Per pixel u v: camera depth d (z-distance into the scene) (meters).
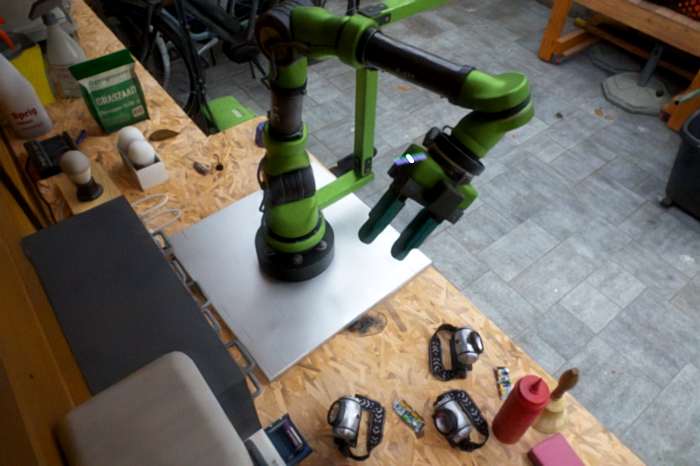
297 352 0.942
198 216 1.185
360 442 0.856
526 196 2.621
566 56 3.396
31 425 0.295
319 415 0.884
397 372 0.941
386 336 0.990
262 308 1.003
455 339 0.936
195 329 0.584
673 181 2.480
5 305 0.390
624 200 2.620
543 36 3.399
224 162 1.312
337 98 3.152
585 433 0.876
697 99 2.811
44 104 1.444
